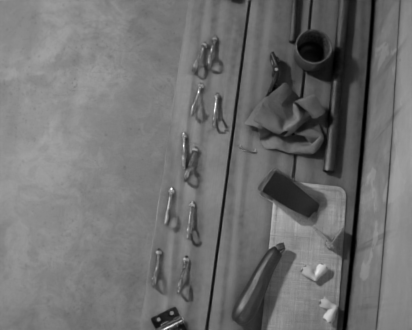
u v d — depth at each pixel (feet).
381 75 5.025
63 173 8.225
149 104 8.403
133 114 8.377
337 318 5.029
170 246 5.150
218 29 5.506
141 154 8.274
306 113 5.243
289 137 5.311
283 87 5.250
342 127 5.340
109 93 8.432
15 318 7.870
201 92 5.397
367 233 4.817
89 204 8.149
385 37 5.037
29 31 8.602
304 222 5.168
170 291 5.081
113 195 8.171
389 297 3.962
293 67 5.441
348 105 5.377
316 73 5.431
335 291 5.070
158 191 8.182
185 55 5.460
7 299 7.915
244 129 5.336
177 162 5.282
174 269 5.114
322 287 5.076
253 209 5.208
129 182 8.204
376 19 5.475
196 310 5.053
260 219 5.192
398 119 4.329
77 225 8.097
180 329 5.024
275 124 5.178
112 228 8.091
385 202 4.397
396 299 3.802
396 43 4.642
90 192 8.178
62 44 8.565
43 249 8.037
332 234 5.158
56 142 8.304
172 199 5.223
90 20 8.631
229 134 5.327
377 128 4.941
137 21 8.628
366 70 5.660
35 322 7.862
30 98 8.419
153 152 8.279
